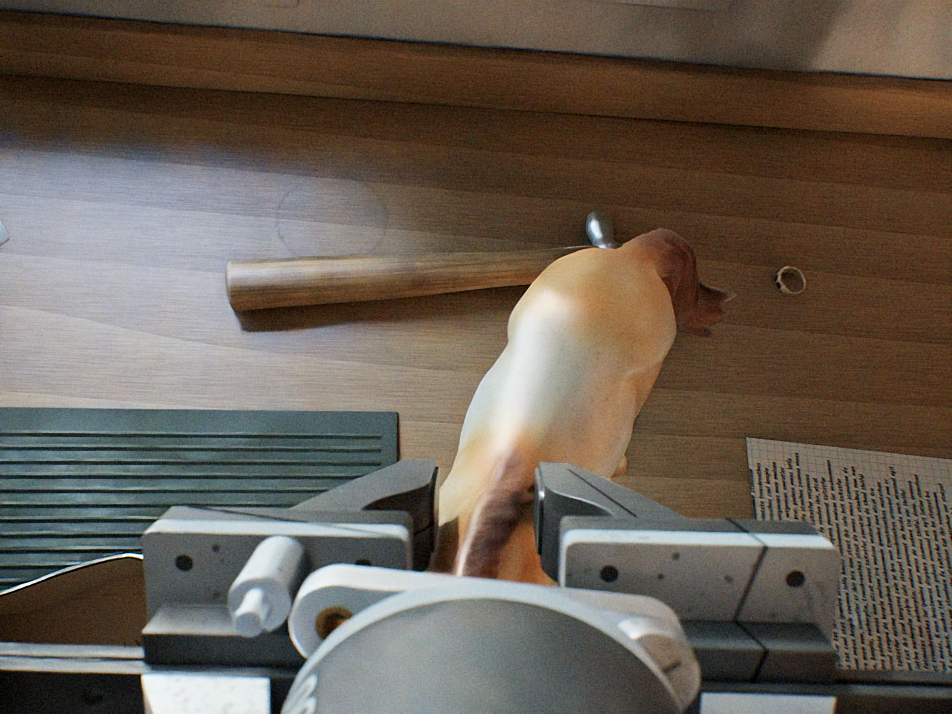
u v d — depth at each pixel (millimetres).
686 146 560
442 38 516
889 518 452
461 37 516
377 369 460
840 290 520
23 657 120
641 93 542
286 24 505
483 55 516
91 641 357
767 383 483
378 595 102
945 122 572
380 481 177
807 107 556
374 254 472
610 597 105
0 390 431
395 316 476
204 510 129
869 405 484
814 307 511
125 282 467
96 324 454
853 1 493
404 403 452
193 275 474
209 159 512
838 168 566
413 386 457
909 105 556
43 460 413
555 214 522
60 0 487
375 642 88
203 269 476
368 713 75
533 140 548
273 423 436
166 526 123
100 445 420
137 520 405
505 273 476
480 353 471
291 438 433
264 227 494
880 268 531
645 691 86
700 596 120
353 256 467
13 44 499
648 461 452
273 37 504
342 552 121
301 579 116
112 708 117
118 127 516
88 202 488
